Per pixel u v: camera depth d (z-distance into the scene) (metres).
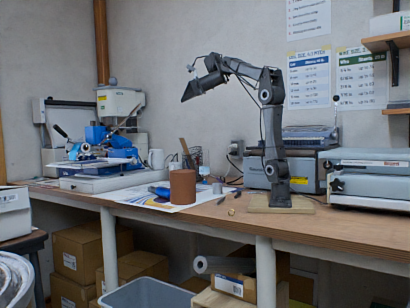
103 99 2.026
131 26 2.267
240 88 1.788
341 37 1.456
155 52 2.150
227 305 1.121
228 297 1.173
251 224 0.940
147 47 2.190
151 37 2.160
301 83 1.581
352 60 1.436
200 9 1.904
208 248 2.020
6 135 1.955
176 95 2.071
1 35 1.922
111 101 2.006
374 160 1.052
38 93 2.103
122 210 1.396
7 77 1.953
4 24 1.934
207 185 1.597
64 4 2.233
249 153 1.455
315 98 1.546
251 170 1.448
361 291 1.496
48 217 2.172
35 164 2.096
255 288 1.109
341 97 1.476
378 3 1.359
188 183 1.184
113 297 1.396
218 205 1.180
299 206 1.061
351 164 1.095
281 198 1.108
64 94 2.246
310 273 1.626
